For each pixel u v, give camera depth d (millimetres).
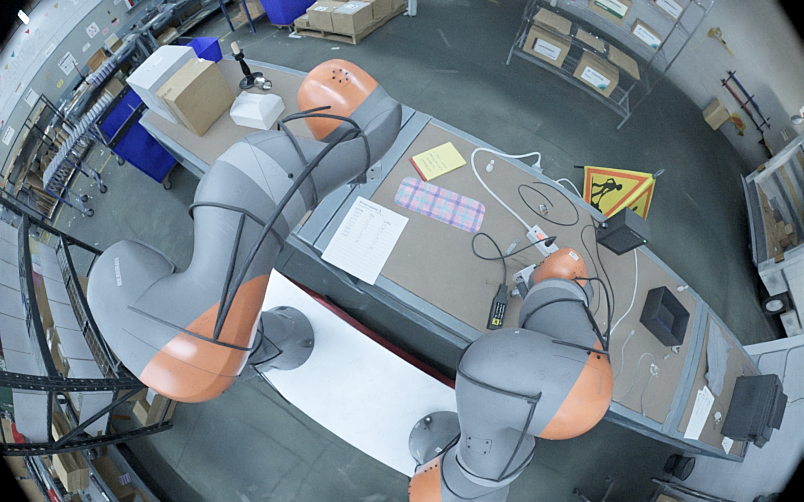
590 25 3332
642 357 863
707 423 694
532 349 301
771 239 1463
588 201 1858
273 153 272
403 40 2721
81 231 1967
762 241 1514
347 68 340
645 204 1503
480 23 2938
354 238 1014
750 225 1725
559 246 1014
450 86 2451
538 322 423
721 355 796
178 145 1180
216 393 213
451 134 1167
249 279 249
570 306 402
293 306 968
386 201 1061
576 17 3384
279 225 288
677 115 2681
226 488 1325
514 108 2384
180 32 2896
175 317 191
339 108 344
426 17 2941
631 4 1185
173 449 1378
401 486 1430
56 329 715
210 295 216
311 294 1483
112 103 1409
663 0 920
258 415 1558
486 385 302
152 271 200
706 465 879
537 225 1040
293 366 871
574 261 564
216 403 1559
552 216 1053
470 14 3025
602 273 980
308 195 319
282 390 872
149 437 1374
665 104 2727
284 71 1328
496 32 2871
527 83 2526
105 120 1425
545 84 2544
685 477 1032
